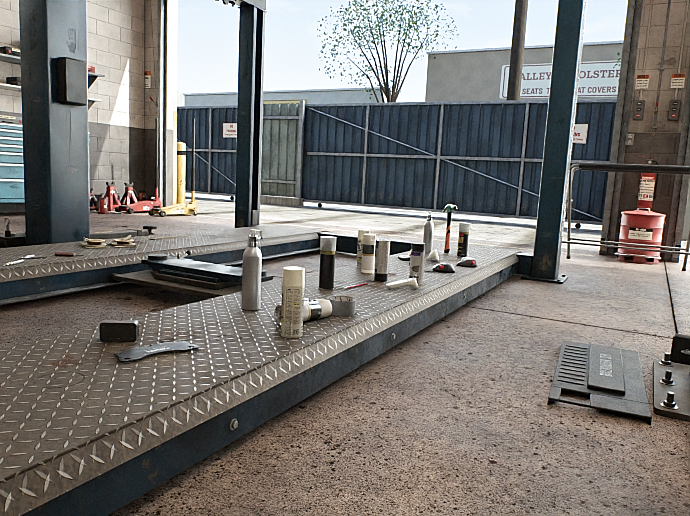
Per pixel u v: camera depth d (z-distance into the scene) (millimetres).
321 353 1631
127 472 1024
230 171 12441
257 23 5043
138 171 8636
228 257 3762
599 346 2209
